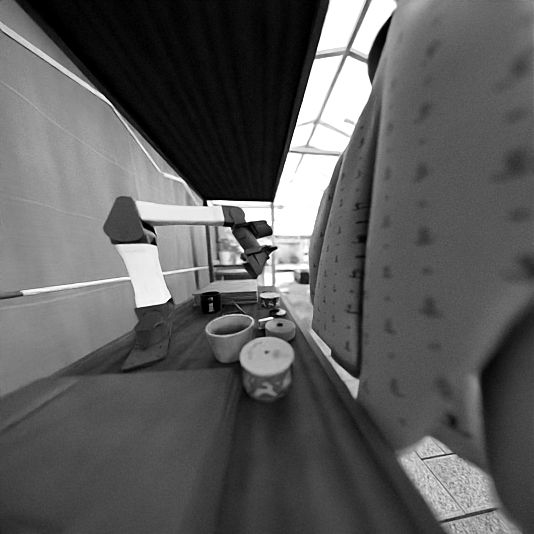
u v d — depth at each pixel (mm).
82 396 187
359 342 225
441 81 124
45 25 258
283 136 511
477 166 97
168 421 157
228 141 530
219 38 284
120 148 816
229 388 203
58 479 116
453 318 105
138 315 315
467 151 103
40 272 492
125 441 140
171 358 300
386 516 113
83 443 139
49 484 113
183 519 97
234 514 115
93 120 696
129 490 110
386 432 164
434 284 117
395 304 152
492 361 97
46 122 529
